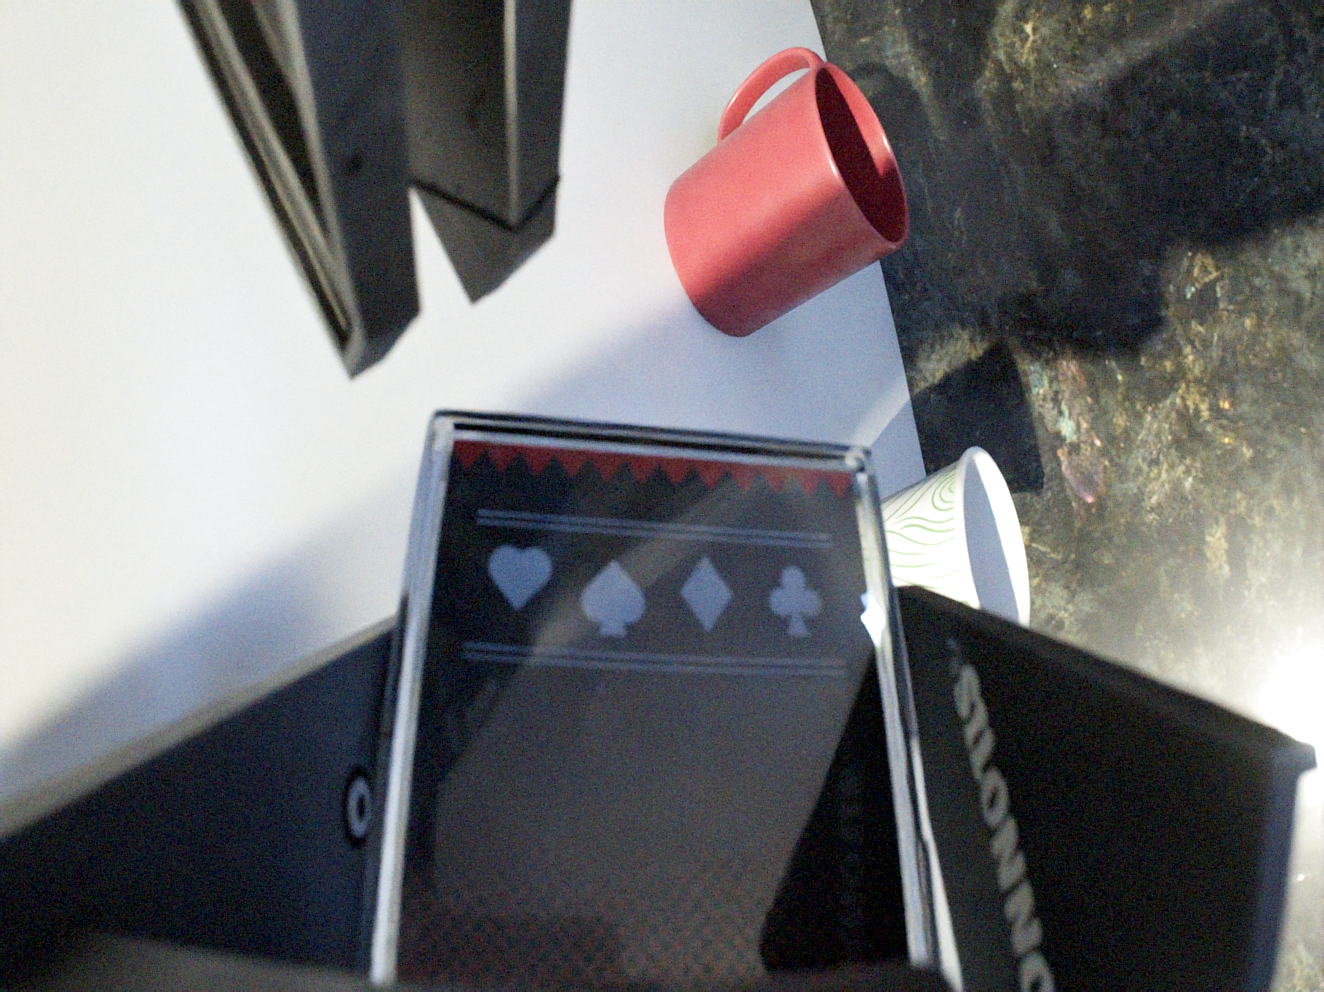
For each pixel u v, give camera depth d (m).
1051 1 0.413
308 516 0.196
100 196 0.164
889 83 0.512
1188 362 0.366
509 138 0.062
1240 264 0.339
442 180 0.069
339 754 0.071
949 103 0.476
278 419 0.195
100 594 0.150
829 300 0.450
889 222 0.330
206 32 0.057
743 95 0.366
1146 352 0.385
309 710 0.065
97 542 0.152
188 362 0.177
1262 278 0.330
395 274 0.056
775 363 0.388
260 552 0.183
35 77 0.152
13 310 0.143
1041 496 0.439
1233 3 0.326
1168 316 0.374
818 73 0.300
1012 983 0.061
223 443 0.181
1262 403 0.334
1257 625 0.336
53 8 0.157
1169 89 0.362
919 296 0.503
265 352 0.195
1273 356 0.328
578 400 0.281
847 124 0.333
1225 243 0.345
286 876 0.057
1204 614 0.360
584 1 0.339
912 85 0.497
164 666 0.158
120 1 0.173
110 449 0.158
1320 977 0.292
